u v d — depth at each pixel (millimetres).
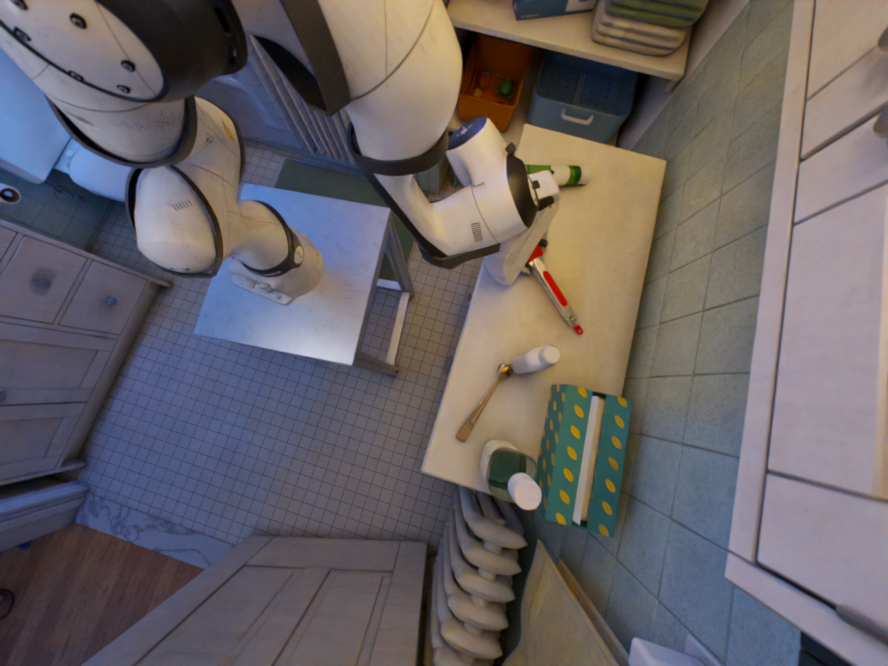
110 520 1374
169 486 1404
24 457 1199
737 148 567
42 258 1081
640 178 748
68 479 1410
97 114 278
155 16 164
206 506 1389
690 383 515
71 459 1407
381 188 357
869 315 177
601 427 563
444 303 1558
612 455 554
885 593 142
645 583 485
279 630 839
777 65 530
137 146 318
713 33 777
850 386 176
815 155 236
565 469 549
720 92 667
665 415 549
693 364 520
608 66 1234
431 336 1528
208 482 1407
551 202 537
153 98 203
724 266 517
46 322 1142
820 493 175
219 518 1380
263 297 779
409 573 1117
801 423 194
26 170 1186
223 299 778
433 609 945
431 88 251
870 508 154
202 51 187
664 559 466
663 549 471
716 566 387
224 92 1442
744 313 454
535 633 576
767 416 216
